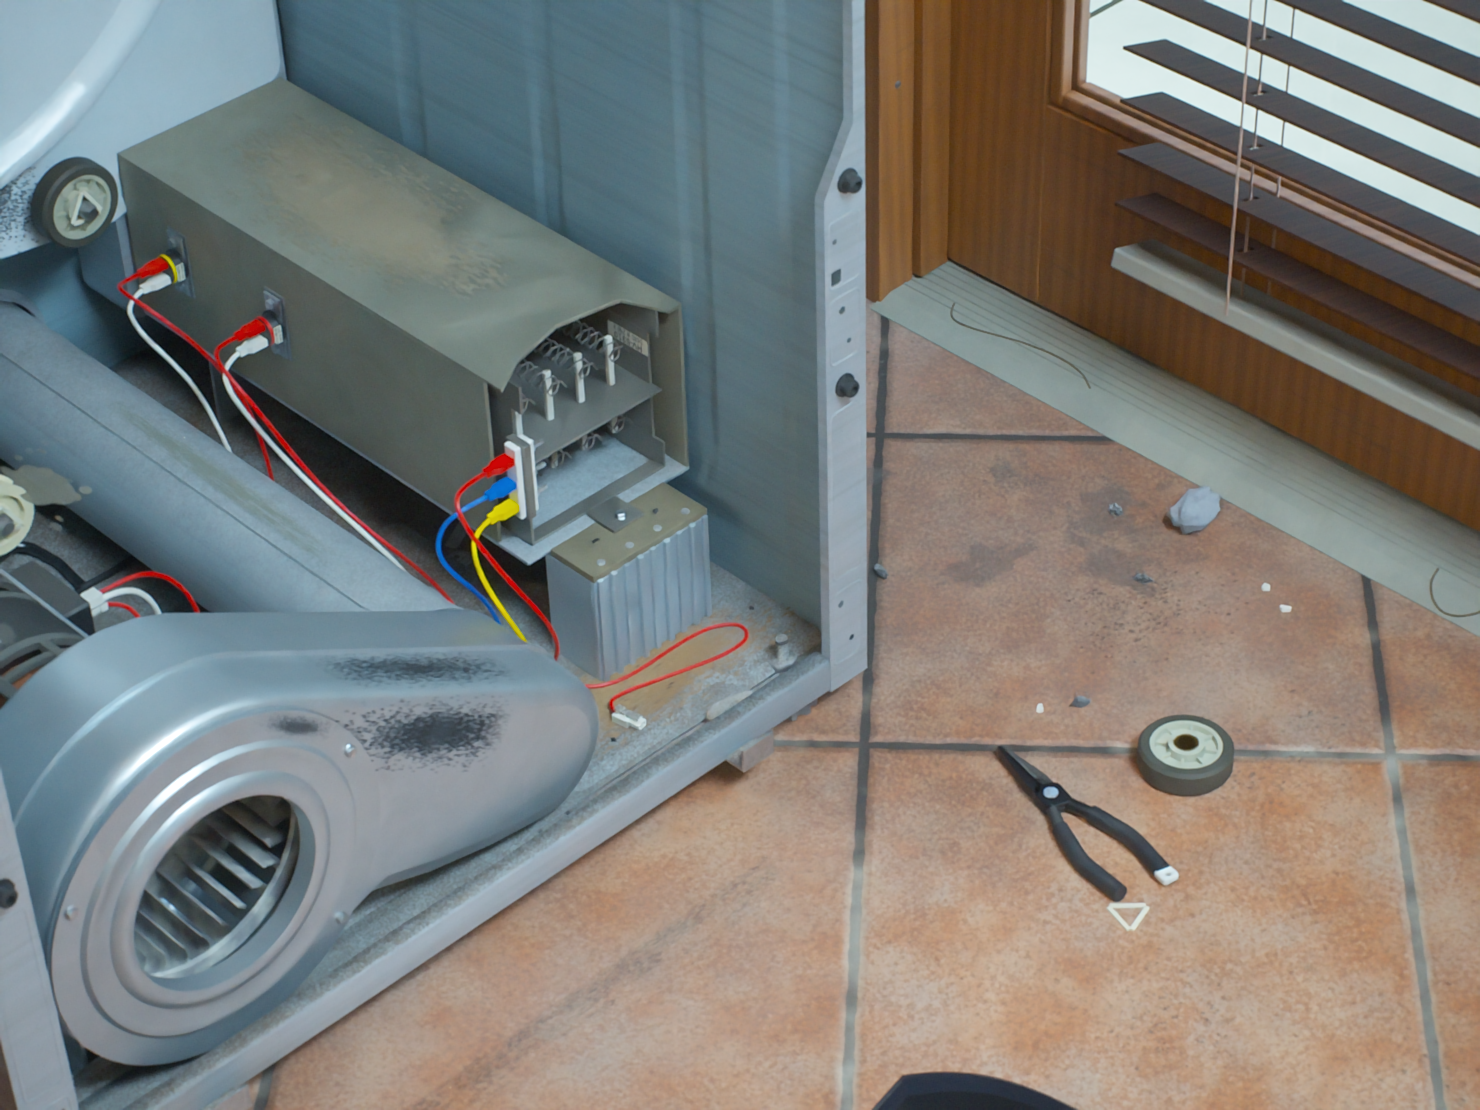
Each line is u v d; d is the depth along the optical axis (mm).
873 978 2045
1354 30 2149
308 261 2221
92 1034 1869
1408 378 2294
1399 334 2257
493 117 2261
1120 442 2481
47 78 2255
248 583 2175
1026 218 2570
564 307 2168
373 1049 2009
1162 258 2423
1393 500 2402
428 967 2063
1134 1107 1954
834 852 2136
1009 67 2503
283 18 2409
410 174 2307
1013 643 2299
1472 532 2369
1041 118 2503
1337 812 2153
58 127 2265
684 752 2131
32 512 2118
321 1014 1973
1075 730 2224
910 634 2310
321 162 2322
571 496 2229
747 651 2238
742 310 2147
